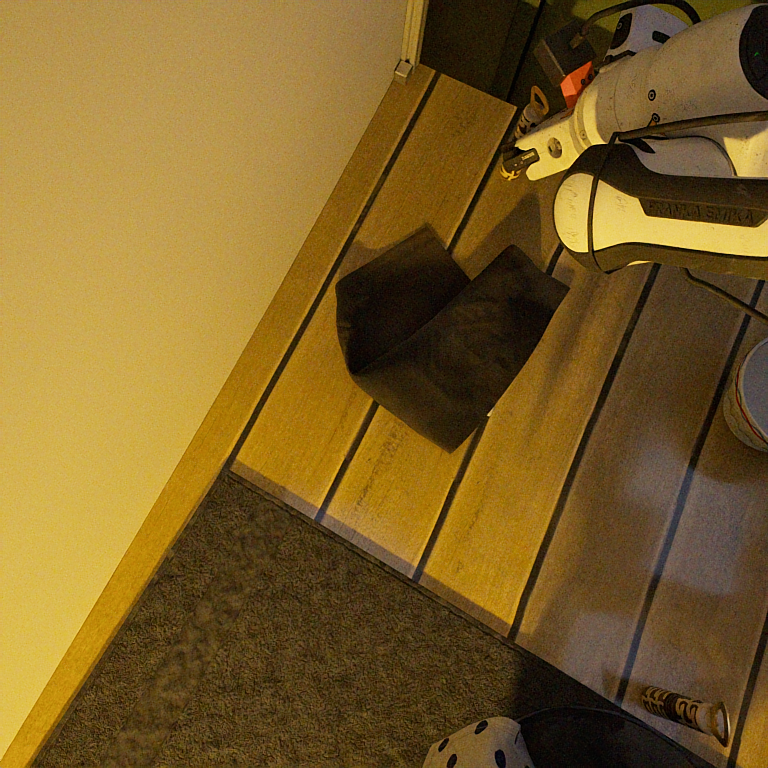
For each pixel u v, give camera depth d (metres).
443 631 0.783
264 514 0.803
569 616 0.800
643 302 0.911
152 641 0.761
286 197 0.755
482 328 0.866
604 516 0.833
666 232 0.539
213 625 0.769
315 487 0.819
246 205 0.656
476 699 0.767
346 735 0.750
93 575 0.723
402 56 0.957
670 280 0.921
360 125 0.915
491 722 0.633
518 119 0.971
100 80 0.385
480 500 0.828
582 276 0.915
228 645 0.765
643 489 0.845
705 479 0.854
